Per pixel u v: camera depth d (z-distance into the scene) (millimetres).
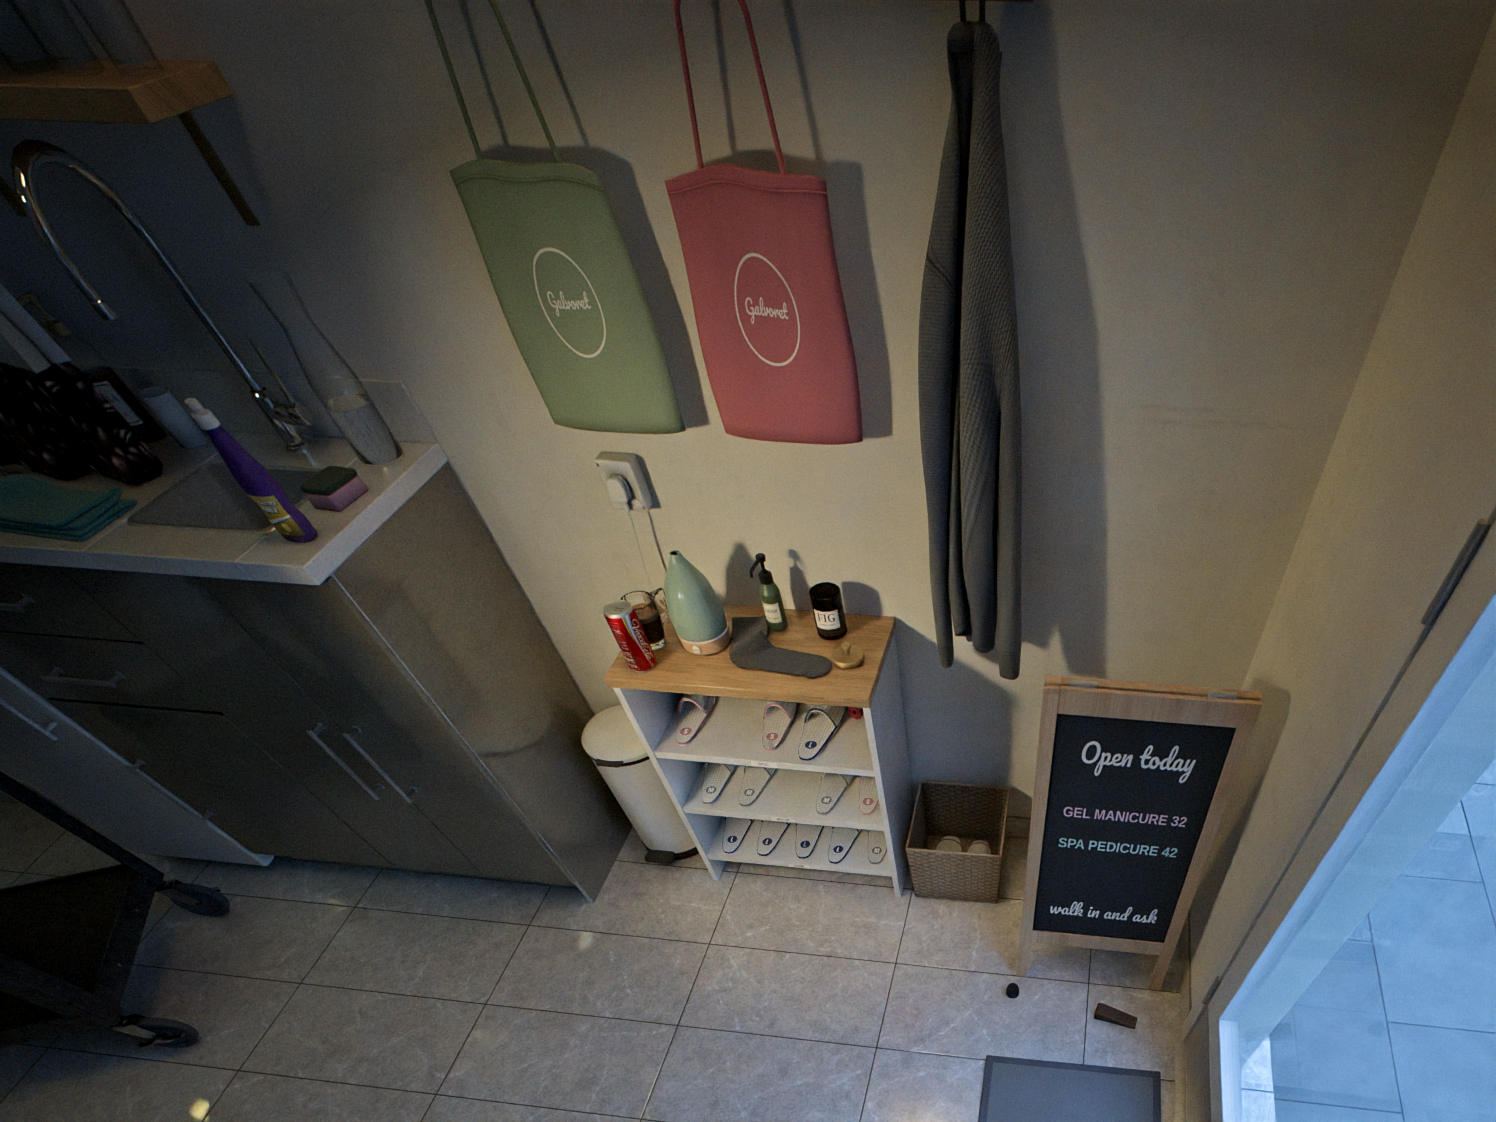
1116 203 967
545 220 1009
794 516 1377
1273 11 821
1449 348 818
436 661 1387
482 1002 1812
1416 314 915
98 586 1235
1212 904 1619
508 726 1588
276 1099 1681
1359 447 1056
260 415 1328
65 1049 1748
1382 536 940
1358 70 849
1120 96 888
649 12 876
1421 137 886
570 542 1478
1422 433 860
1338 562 1086
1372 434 1013
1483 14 806
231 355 1208
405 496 1285
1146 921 1636
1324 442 1171
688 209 983
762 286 1041
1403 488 894
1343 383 1102
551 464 1349
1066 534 1344
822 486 1324
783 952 1885
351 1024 1781
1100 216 979
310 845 1866
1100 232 993
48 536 1170
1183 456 1212
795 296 1045
